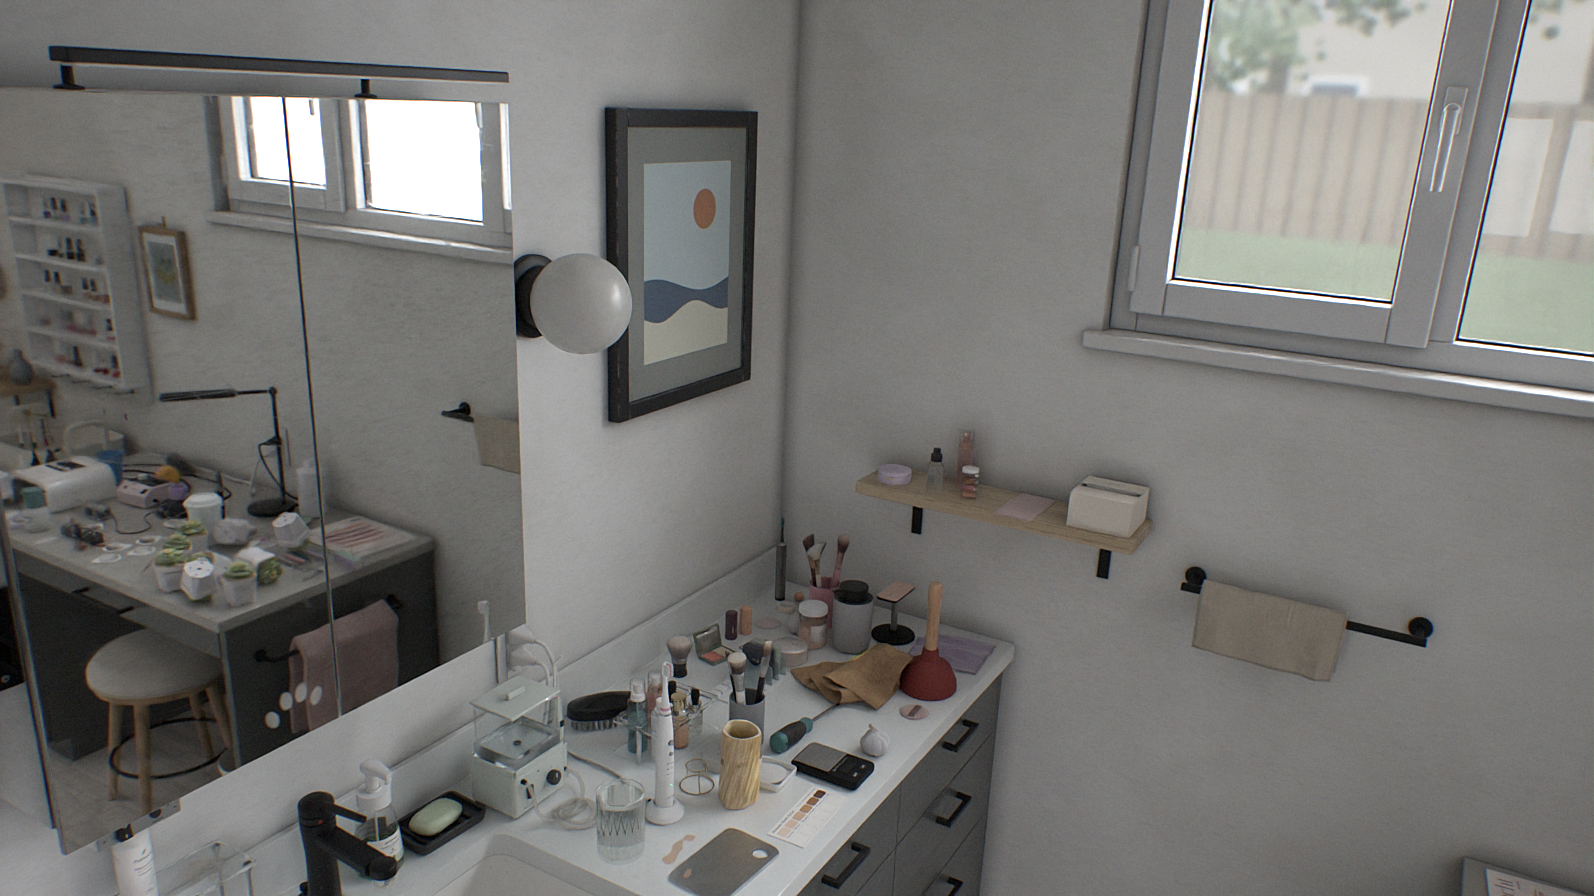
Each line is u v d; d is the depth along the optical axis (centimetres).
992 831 250.0
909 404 235.0
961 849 237.3
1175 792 225.9
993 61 209.2
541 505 187.1
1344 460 195.2
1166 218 202.7
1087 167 205.2
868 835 189.6
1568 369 179.6
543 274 166.6
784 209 235.2
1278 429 199.5
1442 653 194.8
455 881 164.7
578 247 183.2
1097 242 207.6
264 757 149.2
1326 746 208.6
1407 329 187.6
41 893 126.9
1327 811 211.4
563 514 192.4
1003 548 232.1
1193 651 217.0
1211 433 205.5
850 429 243.6
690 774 185.8
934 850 221.7
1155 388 208.6
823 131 229.9
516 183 168.9
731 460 235.6
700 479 226.9
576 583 198.9
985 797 245.5
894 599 229.4
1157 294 206.6
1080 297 211.6
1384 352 192.2
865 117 224.6
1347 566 199.2
